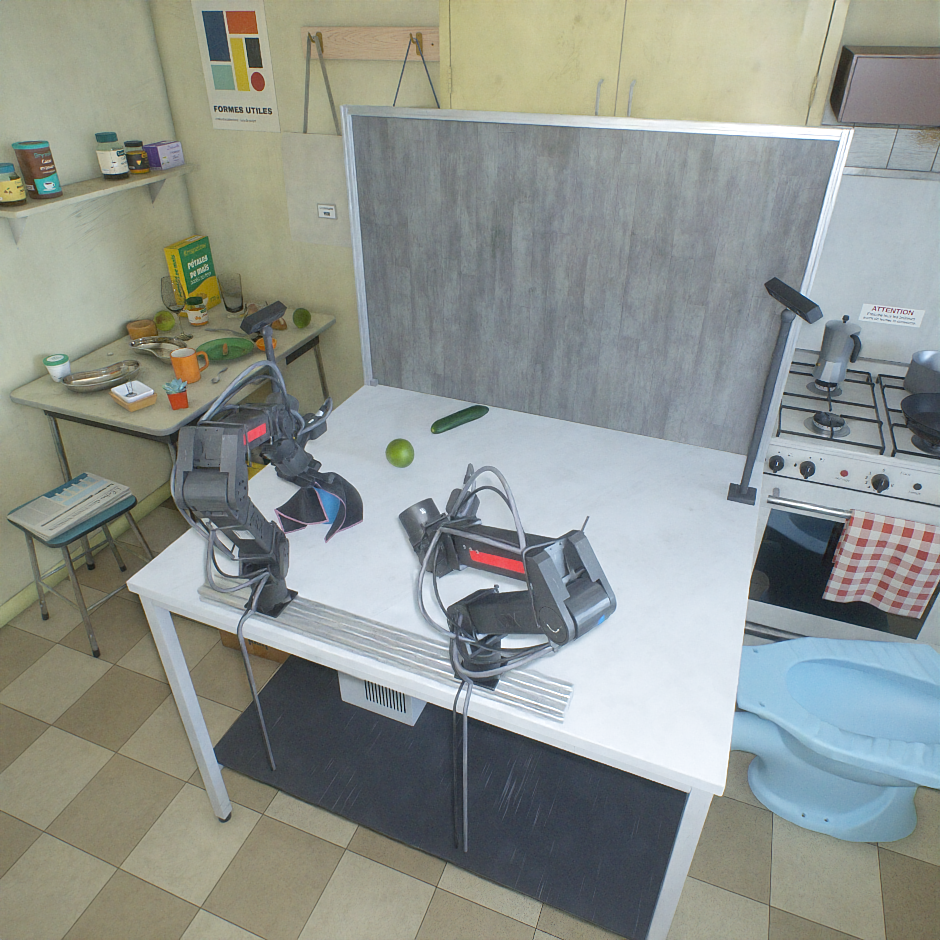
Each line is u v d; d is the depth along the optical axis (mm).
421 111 1630
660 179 1523
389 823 1597
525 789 1666
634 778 1689
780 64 1638
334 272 2760
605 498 1613
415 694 1210
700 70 1702
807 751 1656
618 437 1844
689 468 1718
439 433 1843
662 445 1809
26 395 2247
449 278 1840
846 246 2002
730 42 1652
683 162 1489
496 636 1109
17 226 2164
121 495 2273
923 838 1793
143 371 2394
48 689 2198
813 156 1393
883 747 1567
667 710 1123
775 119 1696
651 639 1251
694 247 1566
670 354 1711
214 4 2392
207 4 2401
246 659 1268
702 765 1041
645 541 1482
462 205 1726
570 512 1568
